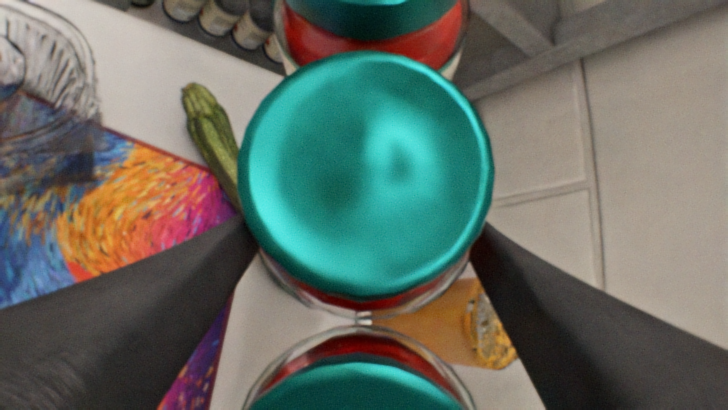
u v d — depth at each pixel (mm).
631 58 439
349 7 102
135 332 51
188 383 292
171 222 306
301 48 132
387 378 80
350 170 90
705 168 362
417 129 93
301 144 92
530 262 79
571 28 446
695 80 381
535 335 66
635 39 439
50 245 253
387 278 84
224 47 651
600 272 426
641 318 56
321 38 132
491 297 92
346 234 87
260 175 91
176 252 75
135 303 55
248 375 324
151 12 584
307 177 90
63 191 263
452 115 93
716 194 350
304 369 82
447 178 90
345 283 84
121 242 282
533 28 434
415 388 79
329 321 379
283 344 348
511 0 411
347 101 94
